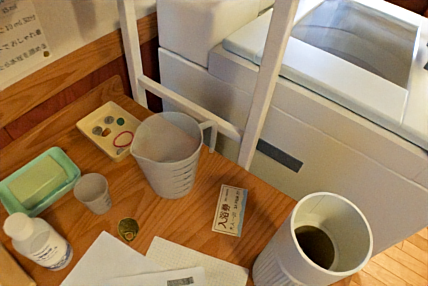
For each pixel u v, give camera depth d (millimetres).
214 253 379
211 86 509
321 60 422
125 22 436
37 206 374
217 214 419
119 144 490
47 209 397
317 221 288
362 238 237
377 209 441
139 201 422
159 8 460
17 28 342
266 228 410
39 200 393
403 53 627
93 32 458
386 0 3635
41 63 404
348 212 253
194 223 407
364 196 442
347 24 700
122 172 454
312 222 288
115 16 480
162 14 465
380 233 471
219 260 372
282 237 247
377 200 429
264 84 346
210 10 406
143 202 422
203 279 351
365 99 366
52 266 322
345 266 248
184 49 489
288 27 282
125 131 504
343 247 266
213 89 511
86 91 506
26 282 312
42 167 407
